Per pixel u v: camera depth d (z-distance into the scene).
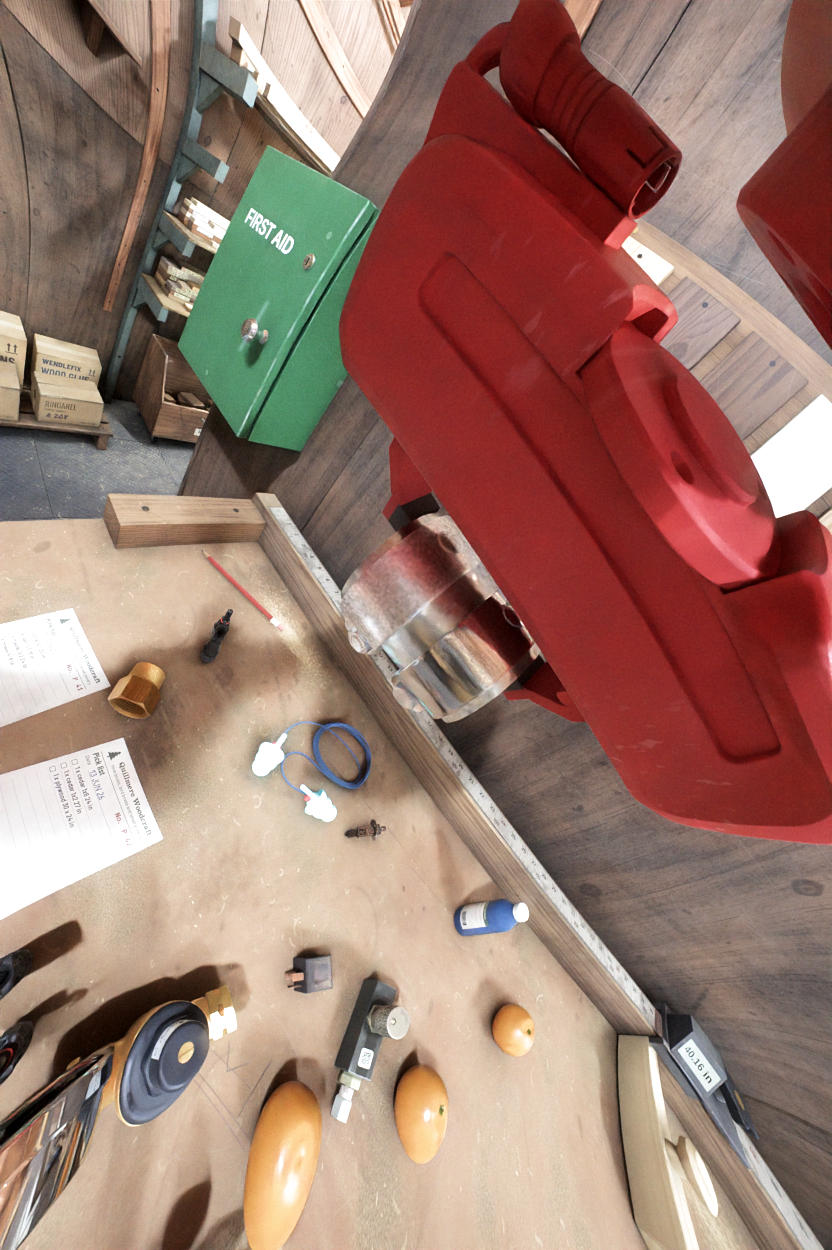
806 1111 0.348
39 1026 0.162
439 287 0.076
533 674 0.145
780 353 0.262
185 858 0.276
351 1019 0.259
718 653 0.069
